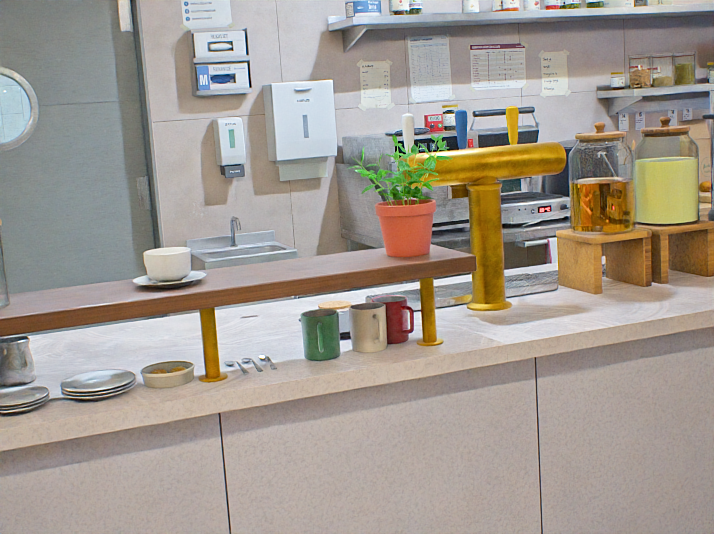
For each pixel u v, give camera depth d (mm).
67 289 2025
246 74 4324
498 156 2488
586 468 2363
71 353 2368
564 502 2352
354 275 2015
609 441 2377
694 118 5295
